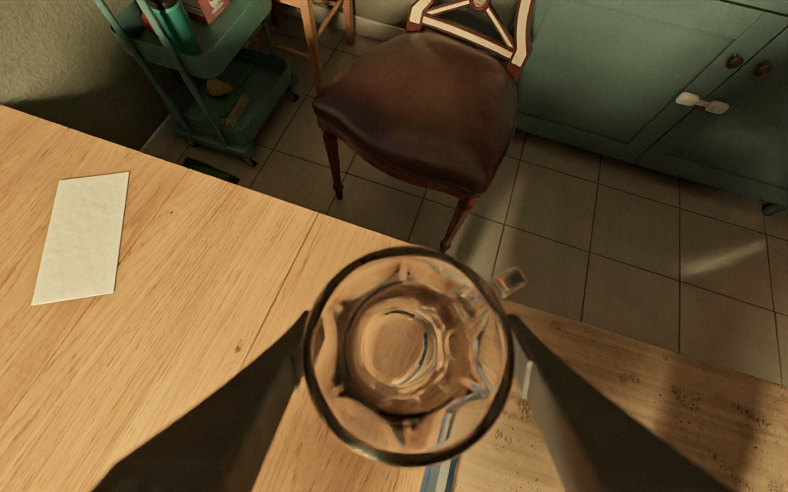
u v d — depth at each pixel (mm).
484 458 382
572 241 1293
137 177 462
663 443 66
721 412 411
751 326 1185
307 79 1578
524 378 95
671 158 1255
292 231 439
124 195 449
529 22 860
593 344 437
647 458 62
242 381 85
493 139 821
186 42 976
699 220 1350
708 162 1227
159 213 442
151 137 1312
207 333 384
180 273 411
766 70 900
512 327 109
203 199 453
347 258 427
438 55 895
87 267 408
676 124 1140
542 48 1081
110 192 450
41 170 461
